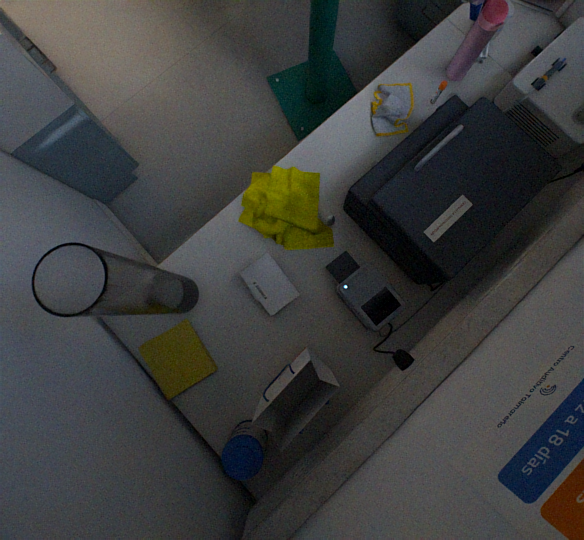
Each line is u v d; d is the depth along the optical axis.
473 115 0.686
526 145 0.676
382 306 0.726
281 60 1.909
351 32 1.939
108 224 1.568
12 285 0.644
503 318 0.612
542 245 0.627
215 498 0.654
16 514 0.352
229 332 0.798
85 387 0.595
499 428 0.395
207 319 0.802
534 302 0.574
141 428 0.635
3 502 0.350
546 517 0.273
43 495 0.392
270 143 1.832
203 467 0.702
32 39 1.923
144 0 1.965
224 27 1.940
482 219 0.653
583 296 0.482
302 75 1.880
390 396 0.586
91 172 1.523
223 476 0.737
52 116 1.187
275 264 0.778
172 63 1.903
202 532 0.556
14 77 1.005
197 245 0.829
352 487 0.537
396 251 0.753
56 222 1.066
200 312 0.805
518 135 0.680
